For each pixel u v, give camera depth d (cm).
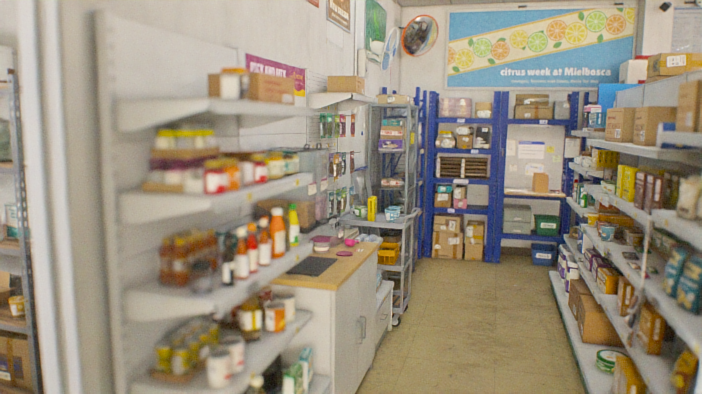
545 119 562.9
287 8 299.7
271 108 187.4
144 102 156.3
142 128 173.6
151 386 169.9
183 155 166.2
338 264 272.5
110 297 166.7
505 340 382.2
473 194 641.5
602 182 345.8
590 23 577.6
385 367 337.8
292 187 211.6
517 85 608.8
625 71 502.4
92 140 159.0
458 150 593.9
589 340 336.6
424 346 370.7
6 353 272.0
